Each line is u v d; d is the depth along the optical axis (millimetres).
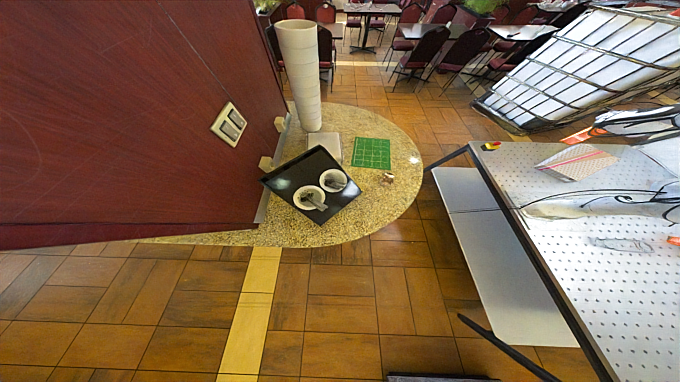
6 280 1158
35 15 127
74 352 962
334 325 1035
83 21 151
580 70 1438
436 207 1490
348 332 1017
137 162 199
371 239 1330
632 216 752
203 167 304
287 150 746
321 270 1204
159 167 225
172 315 1057
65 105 143
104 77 167
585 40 1365
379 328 1028
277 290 1135
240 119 397
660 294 588
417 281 1170
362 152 739
